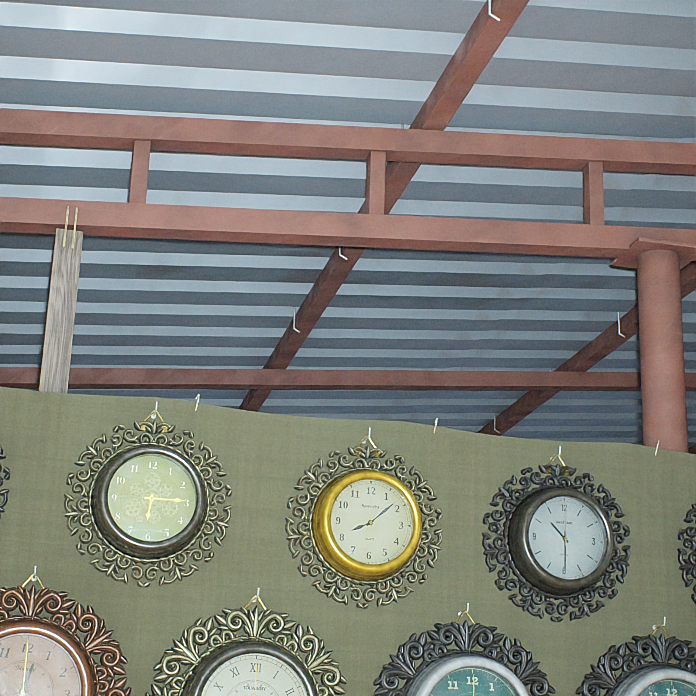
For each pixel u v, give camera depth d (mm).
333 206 3403
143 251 3570
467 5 2553
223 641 2429
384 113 2935
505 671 2475
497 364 4731
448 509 2637
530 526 2602
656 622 2665
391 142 2872
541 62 2772
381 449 2642
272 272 3770
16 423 2496
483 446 2692
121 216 2685
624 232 2937
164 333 4209
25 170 3082
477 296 4066
